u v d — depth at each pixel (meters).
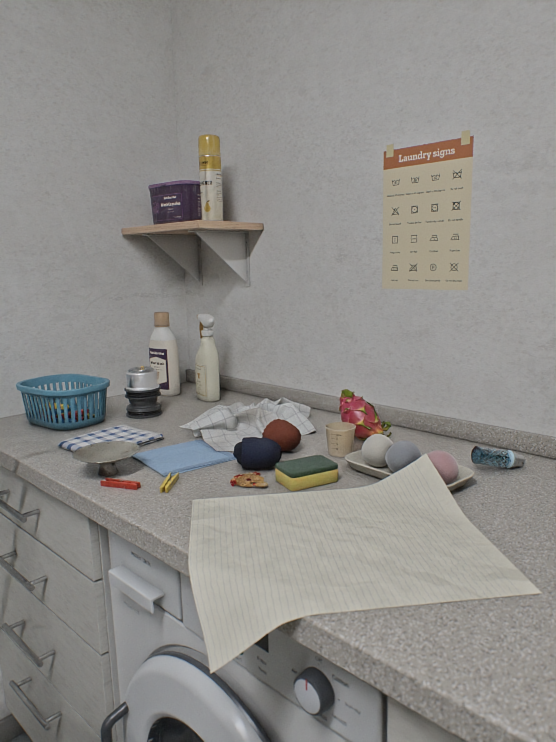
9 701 1.554
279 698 0.758
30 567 1.283
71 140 1.538
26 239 1.486
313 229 1.447
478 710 0.493
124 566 1.003
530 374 1.123
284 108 1.454
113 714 0.974
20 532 1.295
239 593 0.688
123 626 1.048
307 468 0.986
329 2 1.314
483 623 0.610
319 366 1.502
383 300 1.334
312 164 1.418
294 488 0.968
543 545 0.772
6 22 1.394
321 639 0.614
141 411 1.449
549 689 0.515
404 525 0.837
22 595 1.350
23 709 1.478
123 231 1.652
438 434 1.266
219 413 1.299
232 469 1.081
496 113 1.093
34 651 1.350
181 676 0.851
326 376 1.491
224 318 1.740
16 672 1.472
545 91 1.028
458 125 1.148
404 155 1.239
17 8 1.407
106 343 1.680
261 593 0.675
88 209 1.594
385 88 1.248
